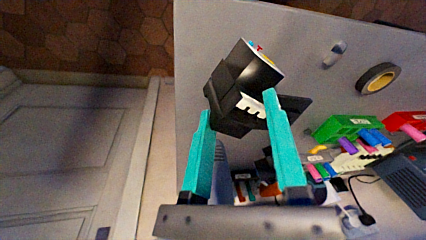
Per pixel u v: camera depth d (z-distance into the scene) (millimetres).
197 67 197
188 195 117
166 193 571
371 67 243
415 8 1056
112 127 877
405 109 354
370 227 568
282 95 252
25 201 567
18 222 533
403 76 270
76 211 573
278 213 74
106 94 1059
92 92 1050
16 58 903
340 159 485
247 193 433
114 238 446
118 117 937
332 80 250
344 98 290
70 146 755
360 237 571
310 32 186
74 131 818
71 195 604
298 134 361
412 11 1069
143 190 566
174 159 676
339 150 435
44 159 691
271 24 172
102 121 896
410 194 506
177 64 189
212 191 245
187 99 232
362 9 1006
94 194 619
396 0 1001
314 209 68
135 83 1140
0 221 528
